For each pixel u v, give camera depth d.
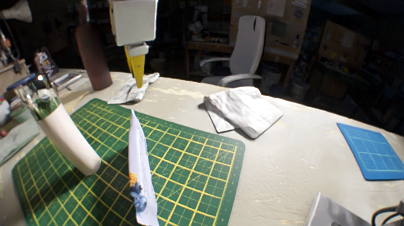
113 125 0.235
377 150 0.188
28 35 0.687
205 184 0.162
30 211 0.065
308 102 2.160
